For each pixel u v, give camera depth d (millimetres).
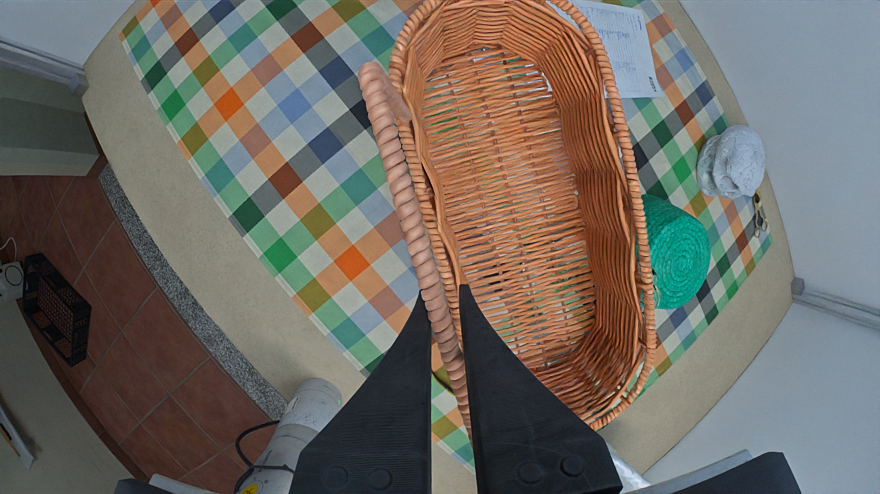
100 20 381
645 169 597
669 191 609
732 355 700
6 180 999
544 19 170
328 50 505
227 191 515
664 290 501
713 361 690
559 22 168
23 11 178
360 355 579
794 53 382
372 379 80
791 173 566
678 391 685
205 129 496
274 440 399
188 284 526
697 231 492
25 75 535
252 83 496
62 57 351
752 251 663
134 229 1221
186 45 466
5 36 171
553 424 65
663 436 703
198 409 1365
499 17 190
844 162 393
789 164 559
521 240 266
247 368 1369
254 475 327
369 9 502
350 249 553
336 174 535
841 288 529
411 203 93
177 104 481
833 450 331
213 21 467
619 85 569
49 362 1134
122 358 1280
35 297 1117
